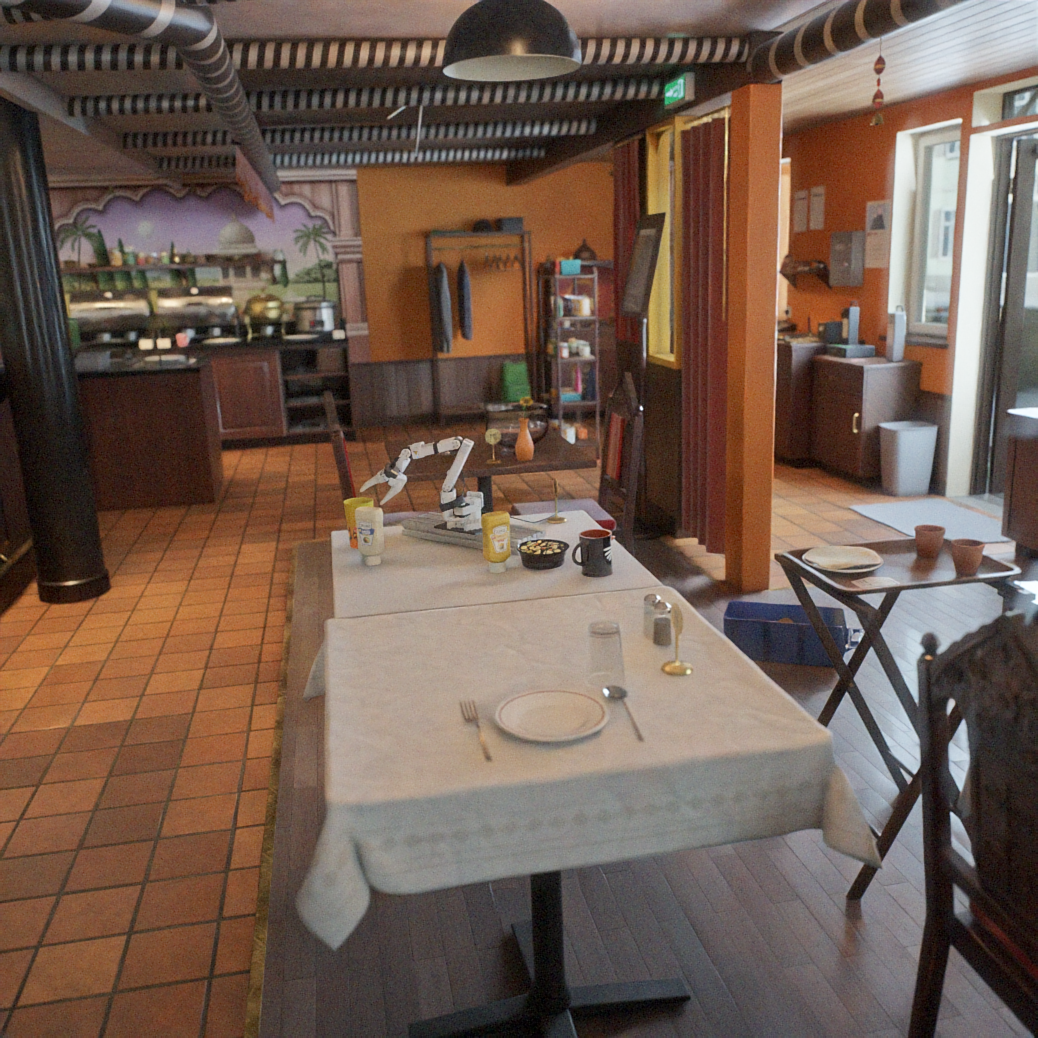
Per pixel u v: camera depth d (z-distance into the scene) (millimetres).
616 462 4102
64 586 4725
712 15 3641
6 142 4258
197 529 6008
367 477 7268
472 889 2467
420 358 9429
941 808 1579
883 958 2172
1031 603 3270
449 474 2651
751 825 1569
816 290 7419
